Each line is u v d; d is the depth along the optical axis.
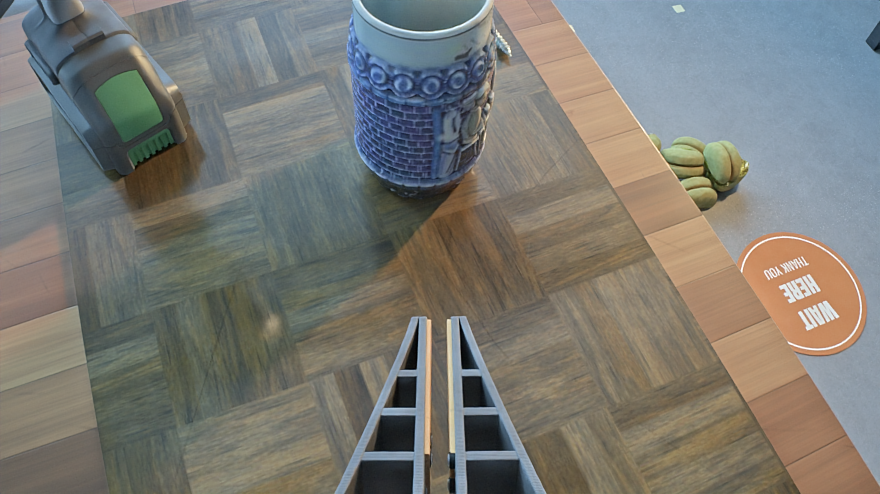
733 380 0.371
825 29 1.625
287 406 0.354
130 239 0.401
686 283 0.401
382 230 0.409
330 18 0.500
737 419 0.357
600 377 0.367
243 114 0.451
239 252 0.399
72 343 0.370
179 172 0.426
